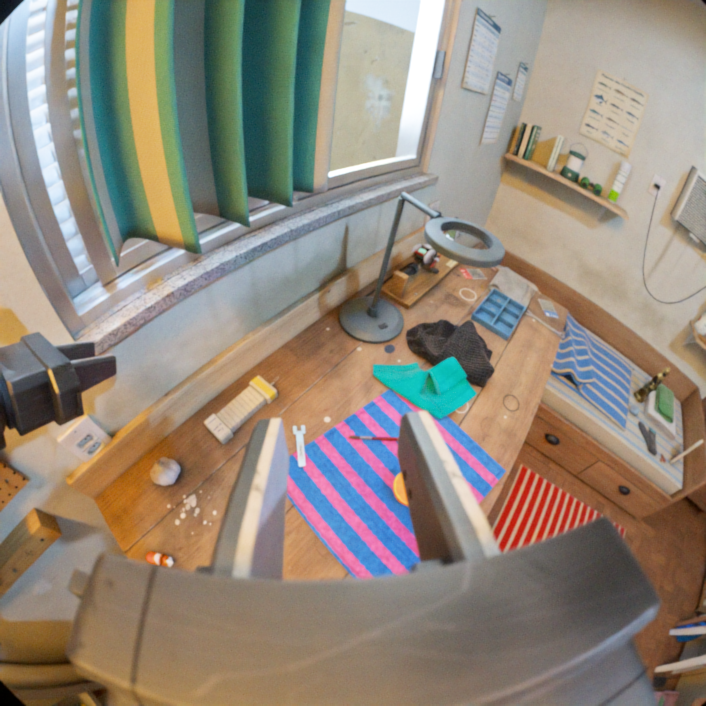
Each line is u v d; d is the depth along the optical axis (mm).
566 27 725
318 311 800
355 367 733
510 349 831
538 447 1549
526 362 806
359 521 503
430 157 835
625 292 1428
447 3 437
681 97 556
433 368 730
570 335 1463
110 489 456
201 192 303
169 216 243
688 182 799
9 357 144
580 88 939
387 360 757
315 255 694
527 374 777
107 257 347
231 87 193
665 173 895
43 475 323
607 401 1293
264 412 629
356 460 580
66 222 284
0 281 183
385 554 468
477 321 883
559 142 1120
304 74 260
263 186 342
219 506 489
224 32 151
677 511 1260
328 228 674
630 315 1469
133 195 241
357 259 852
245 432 594
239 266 530
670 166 850
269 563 60
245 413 595
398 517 513
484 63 694
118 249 257
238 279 545
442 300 936
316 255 697
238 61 173
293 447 588
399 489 518
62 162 210
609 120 947
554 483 1450
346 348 768
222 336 590
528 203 1565
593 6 520
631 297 1413
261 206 550
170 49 121
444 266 1033
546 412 1391
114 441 442
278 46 202
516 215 1661
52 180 226
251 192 356
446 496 64
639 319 1434
